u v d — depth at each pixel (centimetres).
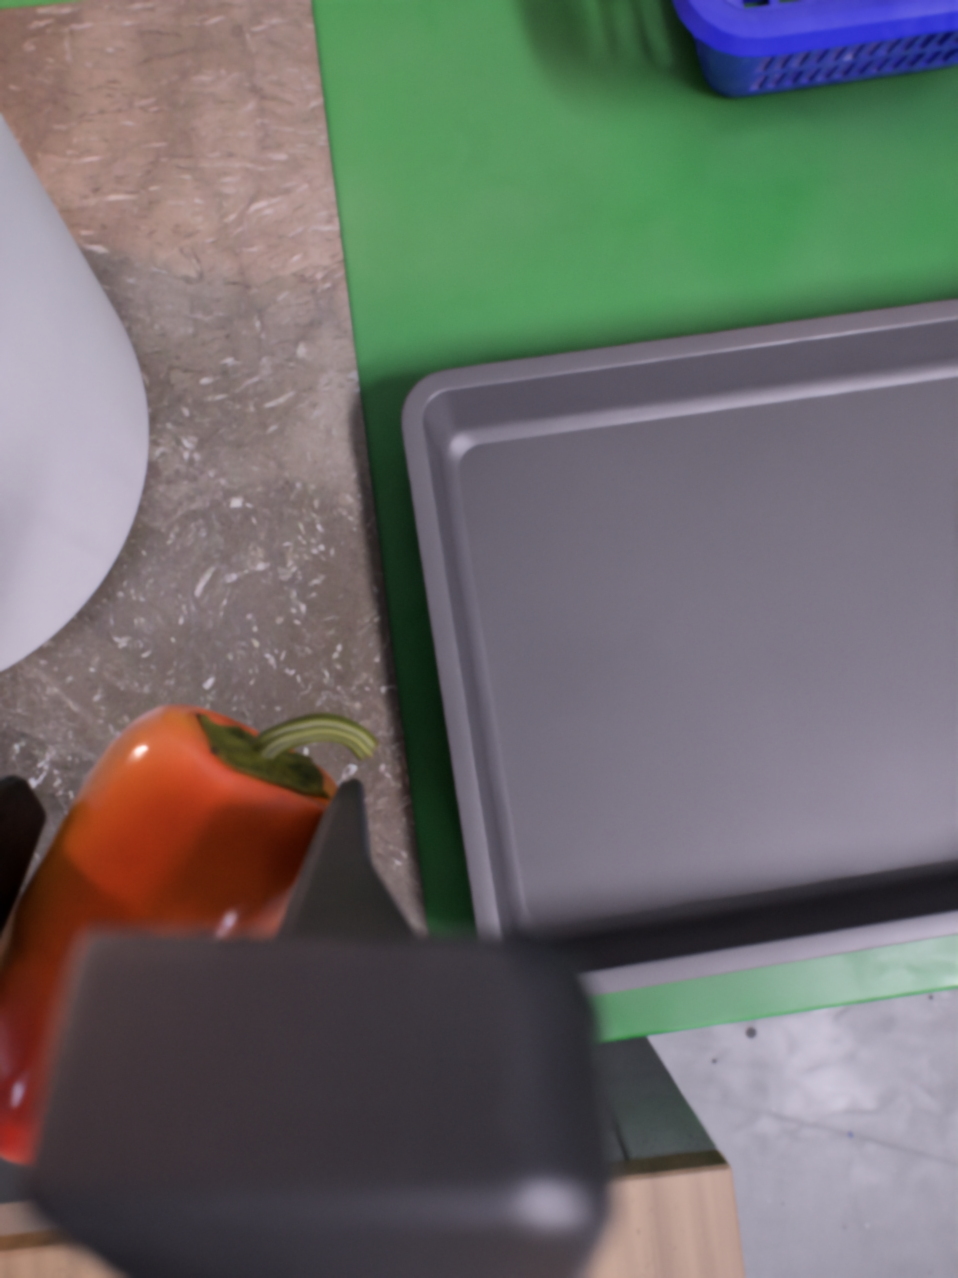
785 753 40.4
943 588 41.5
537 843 39.7
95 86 43.6
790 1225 113.8
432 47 44.4
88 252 42.6
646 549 41.3
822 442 42.2
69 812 14.0
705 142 44.1
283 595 40.9
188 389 41.9
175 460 41.5
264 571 41.0
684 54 44.7
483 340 42.7
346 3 44.5
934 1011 117.3
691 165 44.0
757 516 41.7
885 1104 115.8
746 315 43.1
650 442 42.0
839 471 42.0
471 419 40.8
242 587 40.9
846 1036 116.7
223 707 40.2
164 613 40.7
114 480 36.3
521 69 44.4
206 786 13.2
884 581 41.4
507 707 40.3
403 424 37.9
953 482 42.1
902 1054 116.6
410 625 41.0
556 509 41.5
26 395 27.5
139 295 42.4
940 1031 117.0
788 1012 39.4
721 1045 116.1
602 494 41.6
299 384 42.1
